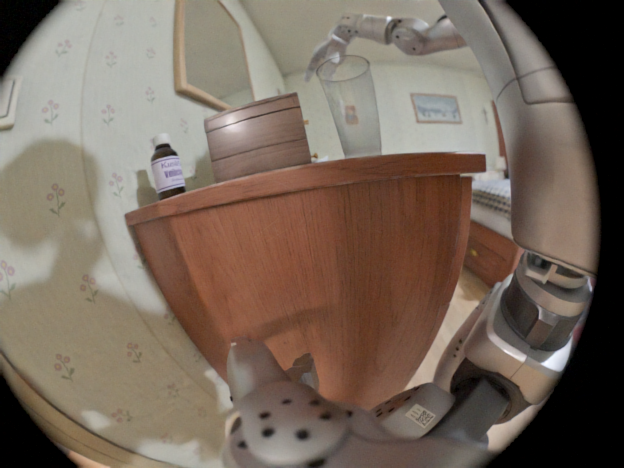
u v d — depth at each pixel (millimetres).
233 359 101
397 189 144
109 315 167
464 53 909
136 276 233
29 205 73
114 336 163
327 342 223
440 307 170
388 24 157
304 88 2197
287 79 2192
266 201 176
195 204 181
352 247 171
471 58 929
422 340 190
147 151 270
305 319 215
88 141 151
